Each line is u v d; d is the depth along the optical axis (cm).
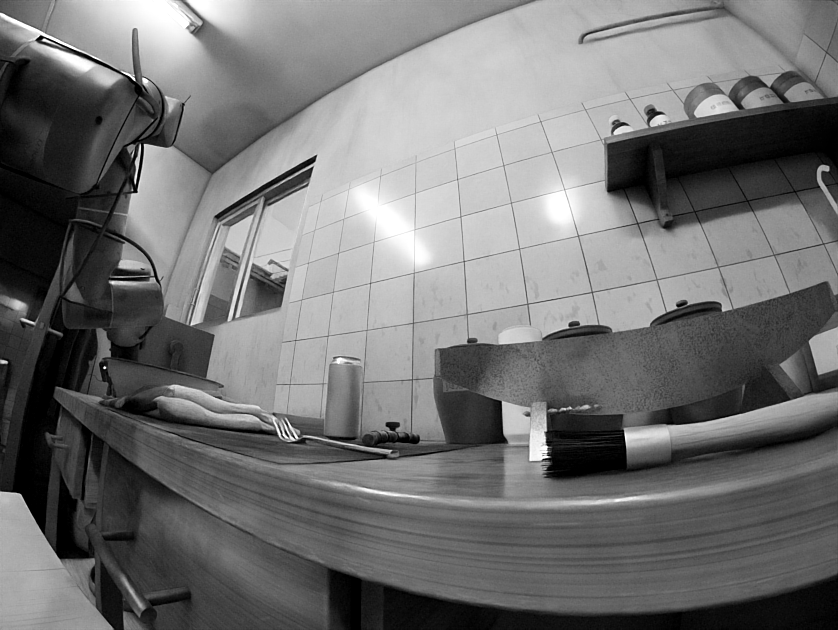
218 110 184.0
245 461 14.6
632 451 10.2
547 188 80.5
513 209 83.2
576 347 21.2
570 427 43.6
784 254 44.6
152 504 19.5
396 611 12.0
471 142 100.8
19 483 81.5
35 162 14.9
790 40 47.7
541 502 8.3
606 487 8.5
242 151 220.0
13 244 223.6
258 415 48.1
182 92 165.8
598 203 71.8
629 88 79.7
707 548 5.3
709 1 74.1
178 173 210.6
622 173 64.9
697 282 54.0
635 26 87.7
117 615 23.8
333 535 10.7
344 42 150.2
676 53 75.0
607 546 6.7
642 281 60.4
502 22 127.2
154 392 38.3
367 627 11.1
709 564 5.1
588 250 69.1
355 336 92.3
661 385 18.8
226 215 190.2
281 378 100.7
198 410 38.0
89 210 41.5
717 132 48.9
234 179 201.4
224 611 12.5
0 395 186.0
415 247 94.4
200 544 15.3
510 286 75.5
